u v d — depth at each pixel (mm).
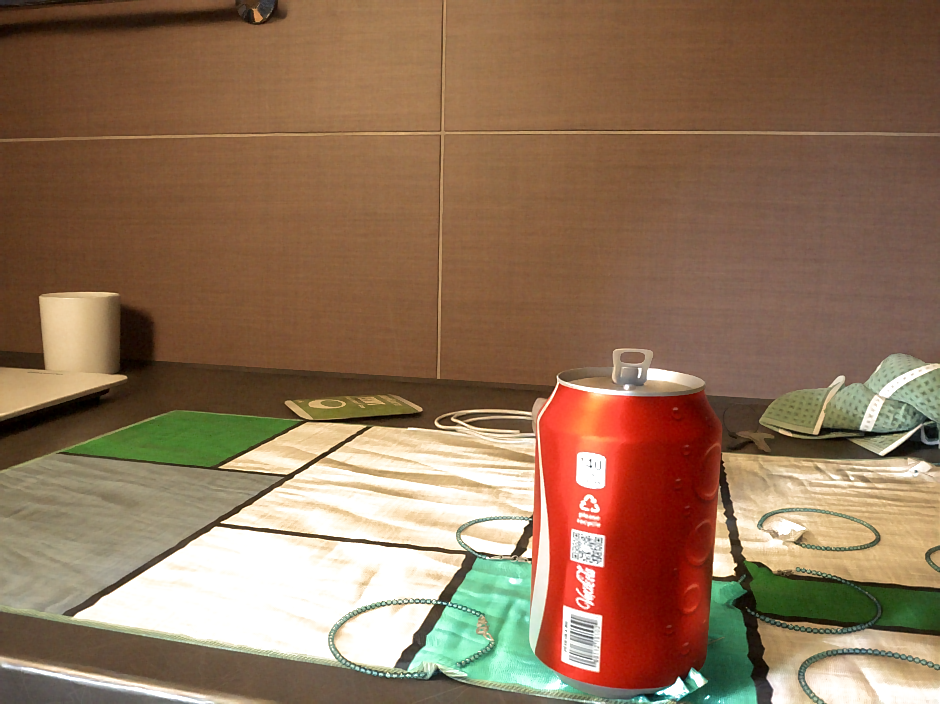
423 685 303
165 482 534
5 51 983
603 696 295
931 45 758
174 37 930
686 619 287
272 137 918
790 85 791
